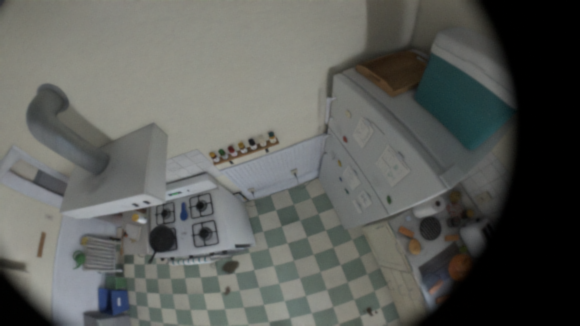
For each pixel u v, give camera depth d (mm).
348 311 920
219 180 1595
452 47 285
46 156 895
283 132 1218
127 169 725
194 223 1302
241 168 1484
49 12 365
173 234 1217
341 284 1153
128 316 1279
